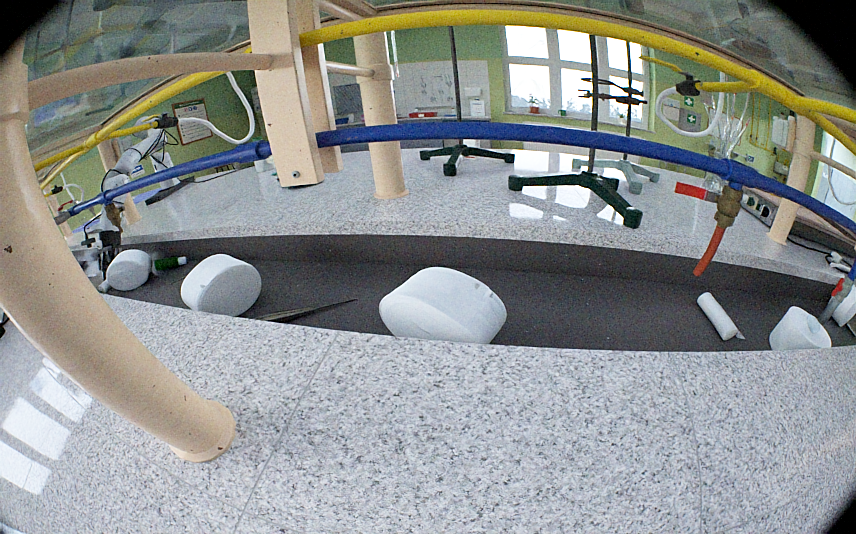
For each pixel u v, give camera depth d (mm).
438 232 493
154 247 668
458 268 534
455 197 571
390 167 545
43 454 120
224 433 188
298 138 253
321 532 131
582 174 513
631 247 430
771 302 369
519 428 191
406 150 1085
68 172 1613
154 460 161
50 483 93
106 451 155
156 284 585
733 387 174
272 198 691
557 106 3620
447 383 231
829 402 99
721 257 384
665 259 426
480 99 3666
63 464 123
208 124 541
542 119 3691
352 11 278
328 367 252
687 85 226
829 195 1837
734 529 65
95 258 806
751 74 91
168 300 523
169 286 570
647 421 175
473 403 214
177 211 771
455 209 517
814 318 202
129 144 650
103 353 103
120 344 116
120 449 162
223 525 125
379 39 354
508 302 450
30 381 205
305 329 293
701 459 132
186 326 306
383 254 547
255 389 232
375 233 518
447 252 518
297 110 230
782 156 2321
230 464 170
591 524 118
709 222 470
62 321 80
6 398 161
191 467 163
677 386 193
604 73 2941
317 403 221
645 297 431
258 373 247
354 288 506
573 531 117
